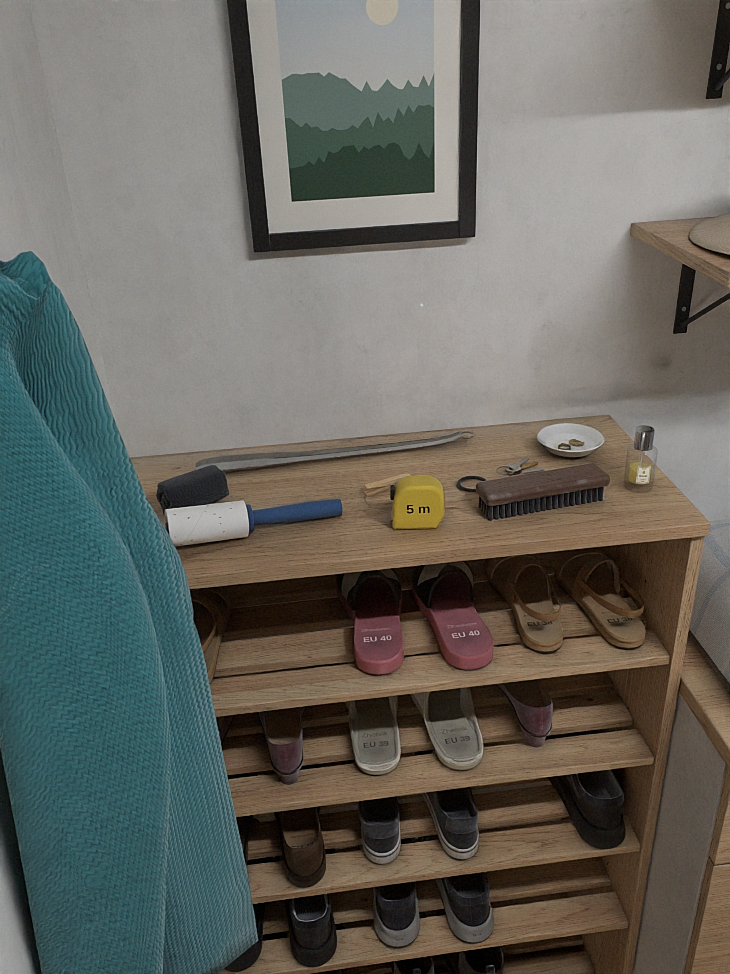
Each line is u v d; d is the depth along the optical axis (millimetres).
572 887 1574
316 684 1197
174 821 759
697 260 1078
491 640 1221
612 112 1191
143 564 670
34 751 634
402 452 1317
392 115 1142
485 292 1291
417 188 1191
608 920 1510
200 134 1140
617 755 1321
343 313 1279
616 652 1231
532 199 1234
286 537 1111
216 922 845
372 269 1253
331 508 1137
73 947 719
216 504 1091
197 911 816
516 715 1360
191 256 1212
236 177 1170
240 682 1207
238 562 1063
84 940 718
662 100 1192
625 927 1511
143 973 749
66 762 646
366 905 1553
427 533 1105
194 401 1315
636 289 1318
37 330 551
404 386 1347
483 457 1291
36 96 1037
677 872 1328
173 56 1093
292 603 1368
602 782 1482
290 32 1082
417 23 1095
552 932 1495
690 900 1291
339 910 1547
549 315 1321
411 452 1316
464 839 1374
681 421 1439
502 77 1153
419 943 1486
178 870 776
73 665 622
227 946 872
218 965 872
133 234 1189
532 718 1304
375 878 1375
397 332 1303
